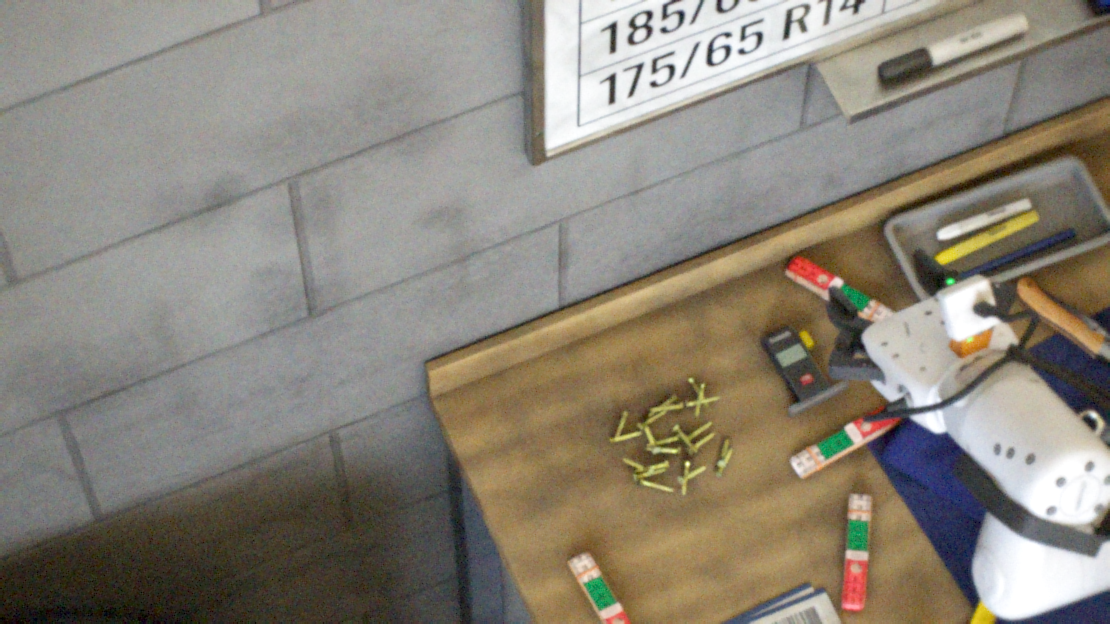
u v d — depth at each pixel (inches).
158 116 76.87
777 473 96.91
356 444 100.17
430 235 89.32
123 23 72.43
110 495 95.34
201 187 80.99
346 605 112.64
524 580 95.01
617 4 81.18
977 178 101.98
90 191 78.61
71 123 75.31
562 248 93.97
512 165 87.71
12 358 84.64
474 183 87.66
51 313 83.37
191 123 77.88
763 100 91.06
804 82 91.19
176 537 100.43
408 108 82.17
